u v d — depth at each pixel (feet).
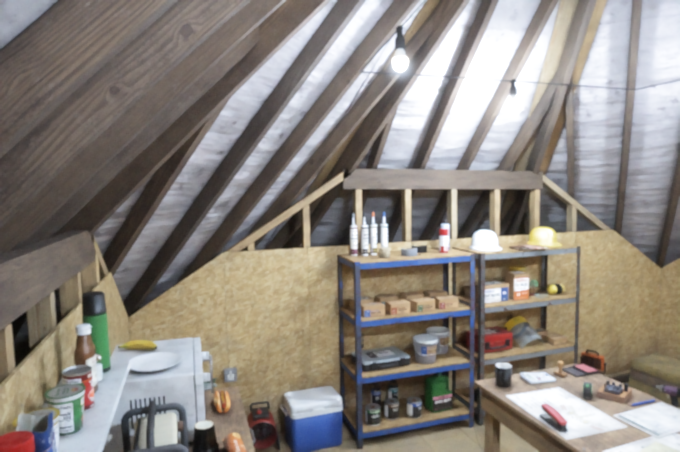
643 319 14.739
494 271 12.980
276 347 11.337
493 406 7.466
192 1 3.717
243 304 11.044
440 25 9.133
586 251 13.878
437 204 14.337
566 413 6.640
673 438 5.843
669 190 12.926
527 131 12.242
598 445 5.784
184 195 8.875
